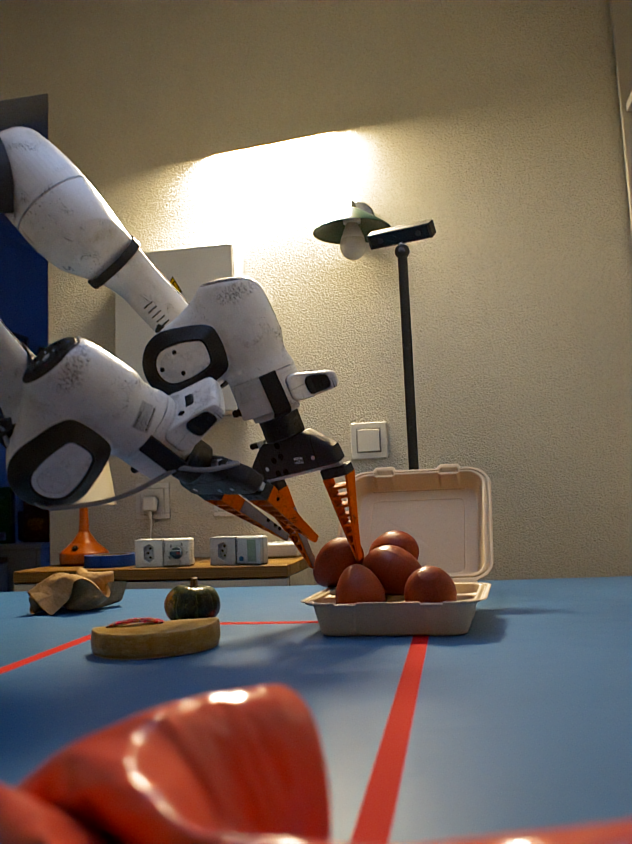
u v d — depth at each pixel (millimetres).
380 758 475
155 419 865
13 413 914
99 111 2119
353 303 1952
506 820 375
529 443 1849
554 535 1821
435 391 1898
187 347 988
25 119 2290
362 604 895
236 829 260
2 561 3395
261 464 1069
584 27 1914
